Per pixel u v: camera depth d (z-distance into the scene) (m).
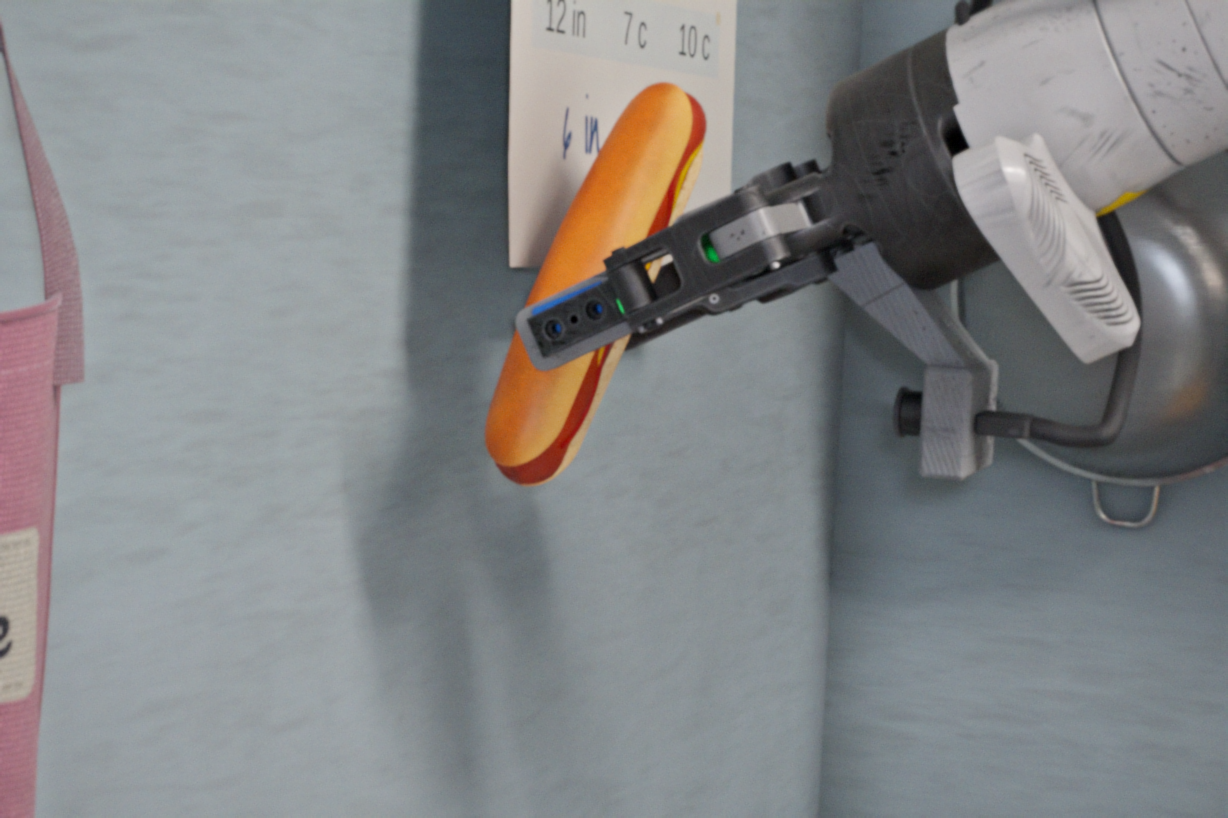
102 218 0.867
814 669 1.504
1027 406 1.386
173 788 0.930
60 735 0.868
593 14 1.075
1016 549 1.478
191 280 0.915
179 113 0.901
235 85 0.930
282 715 0.992
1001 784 1.489
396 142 1.034
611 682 1.256
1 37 0.719
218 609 0.947
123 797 0.903
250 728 0.972
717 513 1.357
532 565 1.171
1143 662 1.457
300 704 1.003
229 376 0.941
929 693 1.501
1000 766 1.489
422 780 1.095
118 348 0.880
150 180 0.889
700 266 0.927
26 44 0.824
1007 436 0.955
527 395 0.986
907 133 0.929
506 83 1.113
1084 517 1.464
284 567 0.985
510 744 1.165
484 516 1.126
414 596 1.076
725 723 1.390
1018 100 0.914
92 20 0.853
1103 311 0.915
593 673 1.237
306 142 0.975
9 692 0.745
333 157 0.993
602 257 0.996
